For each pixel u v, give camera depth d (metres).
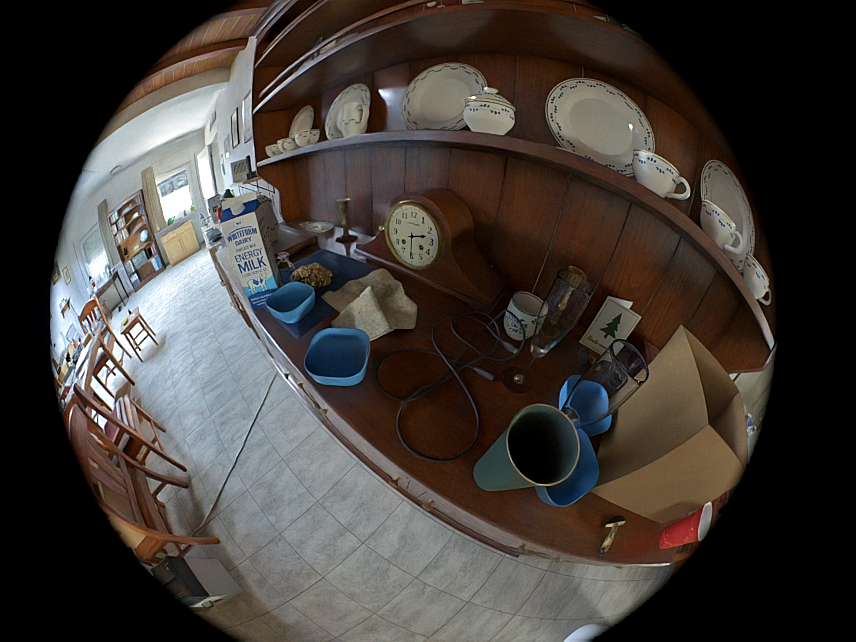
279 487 0.794
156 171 1.522
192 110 0.960
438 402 0.318
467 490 0.221
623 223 0.282
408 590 0.471
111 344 0.694
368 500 0.825
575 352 0.397
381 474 0.866
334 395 0.316
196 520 0.444
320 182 0.777
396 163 0.540
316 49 0.234
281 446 0.968
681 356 0.133
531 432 0.193
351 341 0.376
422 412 0.305
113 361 0.620
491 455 0.181
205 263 2.627
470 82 0.280
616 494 0.154
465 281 0.465
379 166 0.578
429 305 0.488
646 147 0.143
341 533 0.678
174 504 0.429
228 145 1.306
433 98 0.347
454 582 0.501
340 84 0.436
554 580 0.388
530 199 0.396
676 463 0.077
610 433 0.233
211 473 0.717
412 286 0.541
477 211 0.492
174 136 1.315
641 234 0.262
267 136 0.615
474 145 0.256
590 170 0.172
